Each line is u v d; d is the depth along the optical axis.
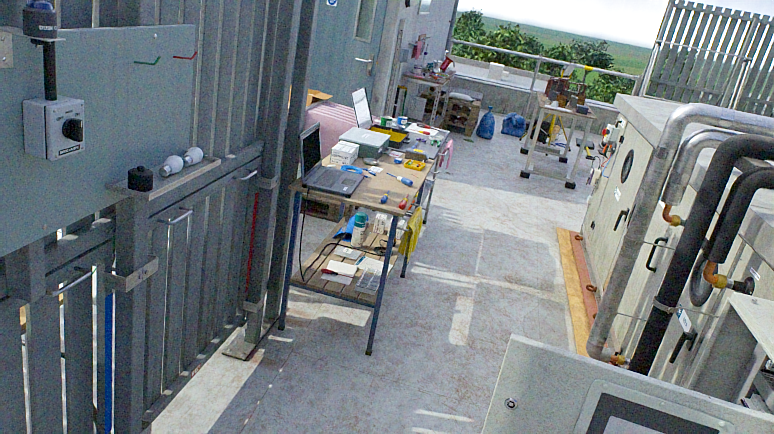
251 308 2.634
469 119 7.799
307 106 4.403
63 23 1.225
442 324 3.254
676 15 7.890
